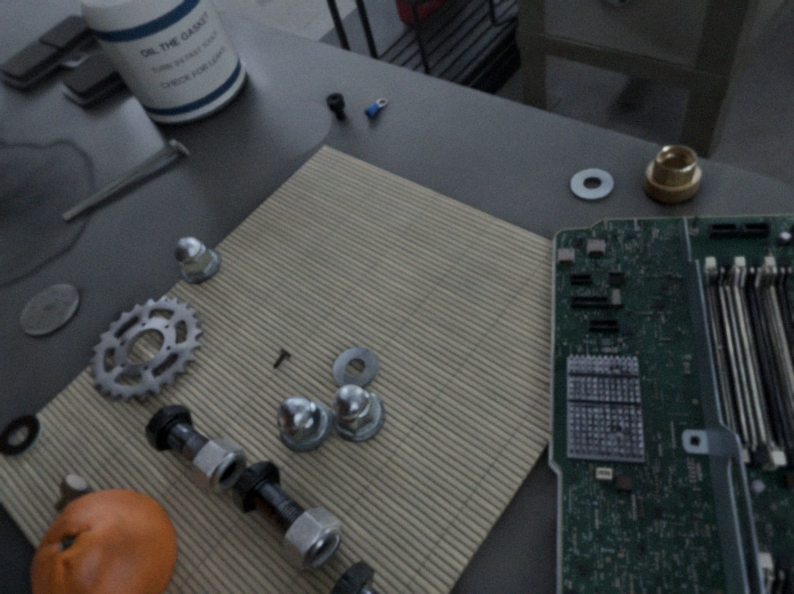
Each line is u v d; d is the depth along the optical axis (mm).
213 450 290
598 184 372
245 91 510
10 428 348
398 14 1835
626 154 382
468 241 361
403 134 437
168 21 437
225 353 351
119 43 442
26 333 399
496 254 351
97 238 440
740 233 319
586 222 357
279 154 453
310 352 339
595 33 1474
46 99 570
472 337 323
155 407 339
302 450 303
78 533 250
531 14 1503
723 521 237
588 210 362
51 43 604
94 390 355
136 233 435
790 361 276
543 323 319
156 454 322
